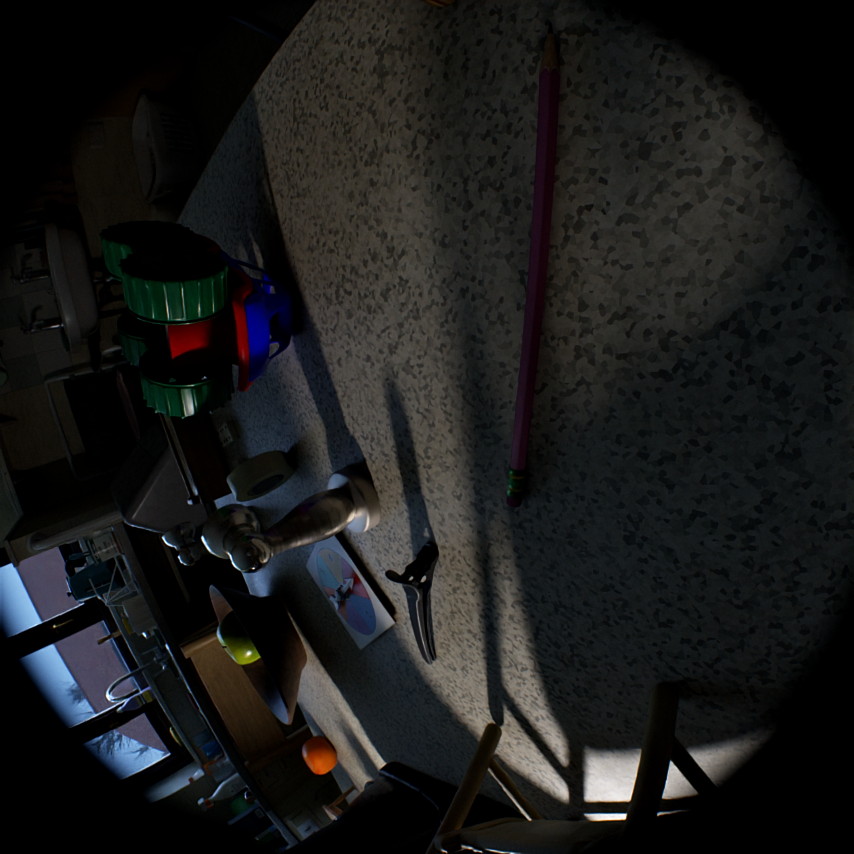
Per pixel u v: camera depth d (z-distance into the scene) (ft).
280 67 0.724
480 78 0.471
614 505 0.529
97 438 5.911
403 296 0.684
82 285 5.047
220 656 2.914
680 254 0.391
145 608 5.103
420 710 1.139
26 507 5.316
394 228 0.652
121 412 6.164
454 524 0.771
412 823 1.083
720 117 0.322
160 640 5.103
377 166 0.635
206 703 5.330
